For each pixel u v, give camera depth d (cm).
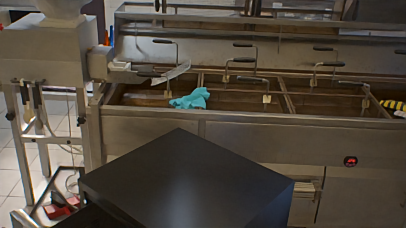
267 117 191.5
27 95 207.4
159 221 129.5
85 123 216.5
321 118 191.0
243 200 140.4
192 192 143.3
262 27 269.7
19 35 195.3
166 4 264.5
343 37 250.6
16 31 194.5
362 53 248.7
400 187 206.3
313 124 192.7
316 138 195.2
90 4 416.2
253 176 153.2
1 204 263.8
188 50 248.7
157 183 147.3
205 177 151.6
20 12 422.8
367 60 246.1
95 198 143.7
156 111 192.3
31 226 125.4
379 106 209.9
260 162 205.0
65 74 203.8
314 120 191.3
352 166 202.9
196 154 165.5
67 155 317.5
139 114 193.3
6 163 305.0
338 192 209.1
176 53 247.5
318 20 239.5
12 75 205.1
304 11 267.5
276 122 193.0
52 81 205.8
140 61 244.4
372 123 190.9
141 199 138.9
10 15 424.5
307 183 203.5
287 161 204.1
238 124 193.3
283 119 191.7
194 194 142.4
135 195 140.7
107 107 193.4
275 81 243.7
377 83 243.2
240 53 247.9
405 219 215.5
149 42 251.5
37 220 232.9
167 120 193.8
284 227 159.9
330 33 264.0
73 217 144.9
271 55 247.4
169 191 143.4
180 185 146.7
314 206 213.8
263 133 195.0
